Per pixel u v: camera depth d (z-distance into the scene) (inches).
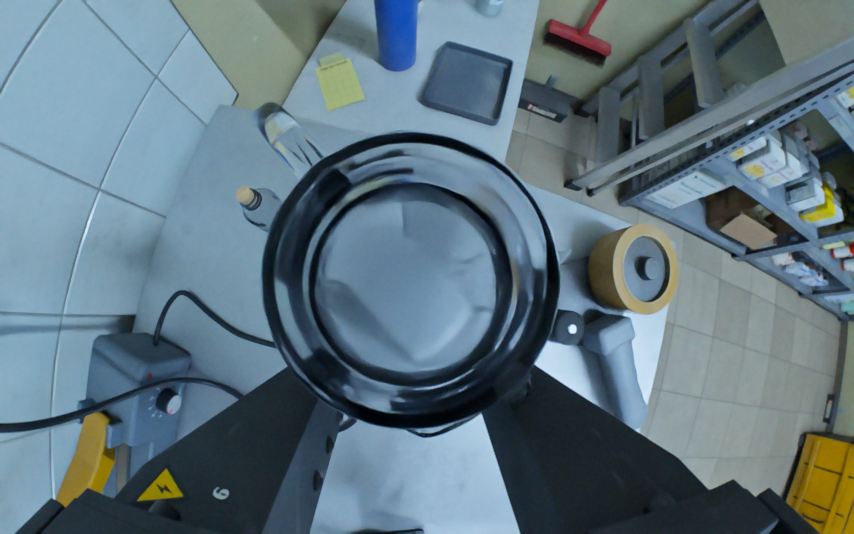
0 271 5.46
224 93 15.57
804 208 30.91
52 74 5.63
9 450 5.26
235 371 12.64
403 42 19.41
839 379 50.01
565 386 3.38
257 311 13.14
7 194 5.33
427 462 12.56
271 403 2.95
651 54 36.05
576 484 1.97
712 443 47.38
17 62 4.19
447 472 12.53
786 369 51.06
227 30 13.45
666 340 50.21
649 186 44.69
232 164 14.12
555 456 2.30
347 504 11.99
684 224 50.35
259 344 12.92
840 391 48.33
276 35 17.81
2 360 5.55
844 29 9.32
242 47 15.28
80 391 9.68
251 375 12.67
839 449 34.42
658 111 34.77
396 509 12.10
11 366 5.95
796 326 53.10
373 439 12.60
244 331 12.96
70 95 6.71
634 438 2.38
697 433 47.62
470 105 22.18
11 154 5.12
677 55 34.22
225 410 2.73
